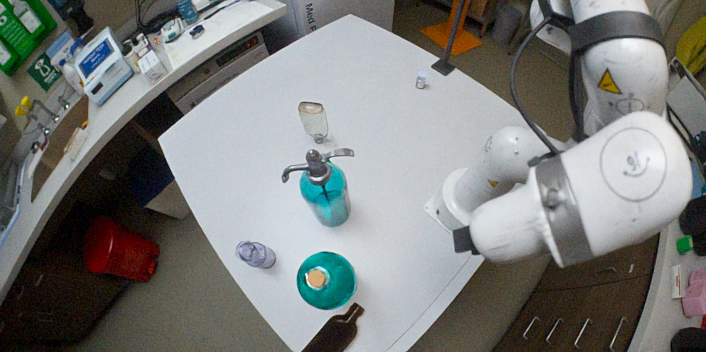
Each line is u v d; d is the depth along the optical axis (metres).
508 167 0.294
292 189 0.560
